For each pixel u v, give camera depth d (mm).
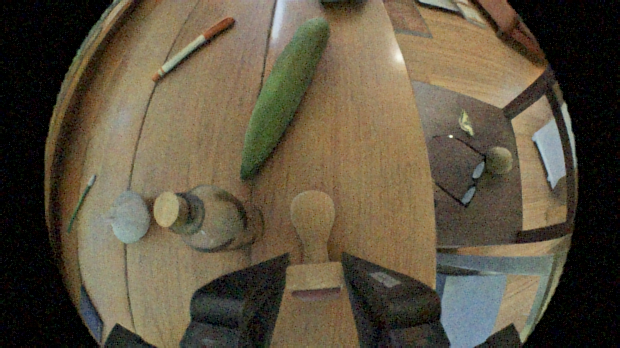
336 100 203
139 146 212
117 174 207
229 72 223
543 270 157
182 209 87
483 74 1037
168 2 309
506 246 799
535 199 828
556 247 716
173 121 214
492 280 560
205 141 204
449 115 496
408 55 1086
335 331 156
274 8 255
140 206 168
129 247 184
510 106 452
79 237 193
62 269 191
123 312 166
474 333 517
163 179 199
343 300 162
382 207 178
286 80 171
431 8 1212
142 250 183
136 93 236
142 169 204
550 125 684
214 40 242
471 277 576
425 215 173
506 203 430
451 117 494
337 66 214
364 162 187
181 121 213
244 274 91
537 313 122
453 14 1197
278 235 179
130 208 158
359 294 108
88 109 252
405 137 190
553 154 726
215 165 197
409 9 1191
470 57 1074
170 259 179
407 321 59
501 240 410
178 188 195
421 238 169
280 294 113
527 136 919
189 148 204
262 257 175
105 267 180
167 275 175
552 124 659
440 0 1116
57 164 223
